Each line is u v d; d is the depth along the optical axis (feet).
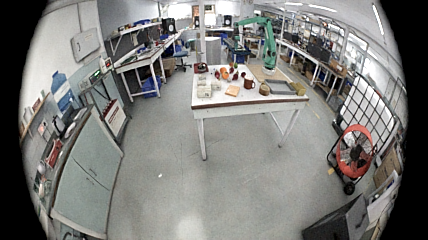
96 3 2.479
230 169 4.307
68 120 2.178
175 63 12.369
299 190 3.403
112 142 3.860
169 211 3.218
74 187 1.418
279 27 18.371
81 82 2.764
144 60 5.924
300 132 5.359
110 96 5.405
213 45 7.746
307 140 4.962
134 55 6.975
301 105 3.306
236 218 3.095
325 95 8.241
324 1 3.827
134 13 6.813
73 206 1.116
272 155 4.602
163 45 8.085
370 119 2.264
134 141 5.183
